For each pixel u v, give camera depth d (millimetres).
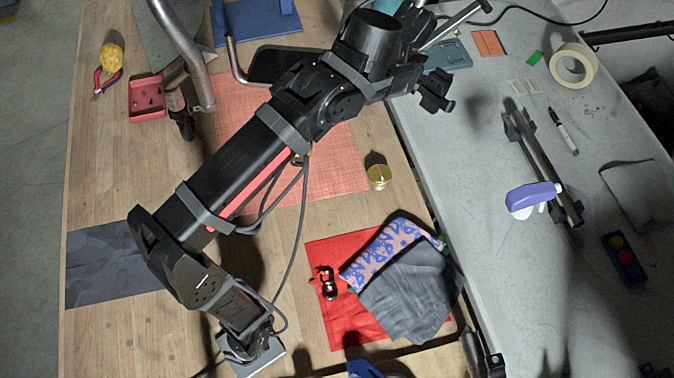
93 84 1297
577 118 1205
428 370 865
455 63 1291
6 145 2356
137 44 1381
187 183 538
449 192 1091
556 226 1039
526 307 942
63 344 911
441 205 1073
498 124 1196
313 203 1080
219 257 1013
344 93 571
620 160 1132
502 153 1147
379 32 566
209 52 1310
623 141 1164
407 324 916
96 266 1002
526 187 794
